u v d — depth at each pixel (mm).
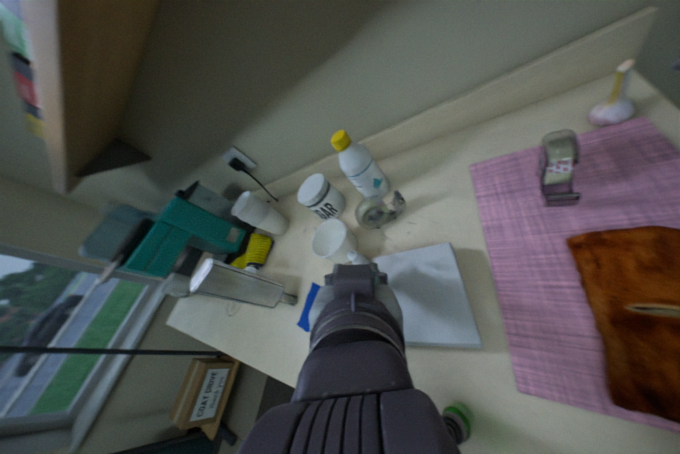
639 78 269
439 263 271
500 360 217
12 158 876
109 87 368
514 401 198
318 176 463
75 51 239
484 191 314
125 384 1306
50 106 296
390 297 155
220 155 623
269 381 1429
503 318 231
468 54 312
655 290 157
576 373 184
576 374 184
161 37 363
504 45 296
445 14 279
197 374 1358
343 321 119
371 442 56
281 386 1352
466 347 239
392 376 90
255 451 60
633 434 156
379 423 64
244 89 423
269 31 329
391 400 69
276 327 437
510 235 266
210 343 554
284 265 530
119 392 1281
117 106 461
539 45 290
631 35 255
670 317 148
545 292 221
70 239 1220
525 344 211
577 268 209
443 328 232
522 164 301
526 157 302
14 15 263
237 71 393
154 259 493
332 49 336
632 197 217
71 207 1242
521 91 328
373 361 96
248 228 709
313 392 92
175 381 1507
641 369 150
